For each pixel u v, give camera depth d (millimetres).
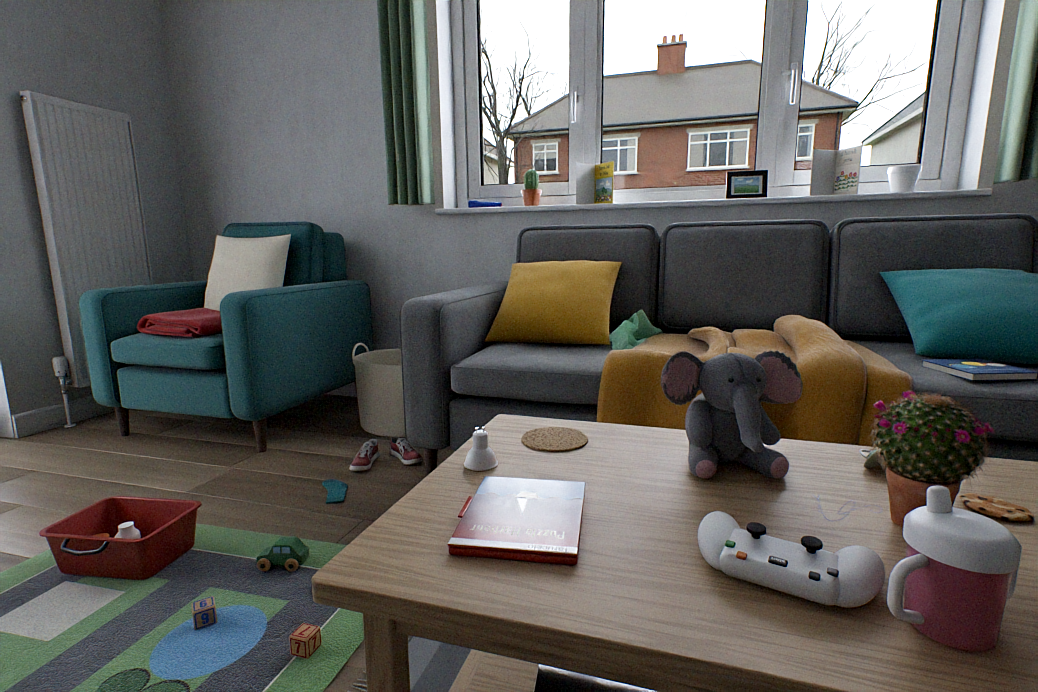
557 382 1486
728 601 496
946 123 2032
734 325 1898
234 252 2345
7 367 2214
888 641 448
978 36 1949
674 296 1948
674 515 652
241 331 1899
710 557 536
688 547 584
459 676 792
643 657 441
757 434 707
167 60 2802
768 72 2152
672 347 1623
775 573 498
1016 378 1262
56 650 1054
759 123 2207
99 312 2092
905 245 1729
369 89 2501
